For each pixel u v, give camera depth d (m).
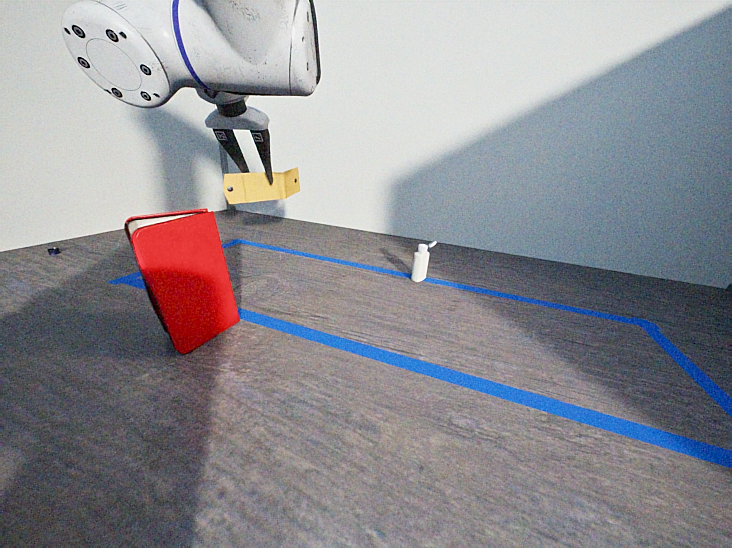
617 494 0.280
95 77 0.317
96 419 0.313
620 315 0.632
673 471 0.306
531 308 0.632
